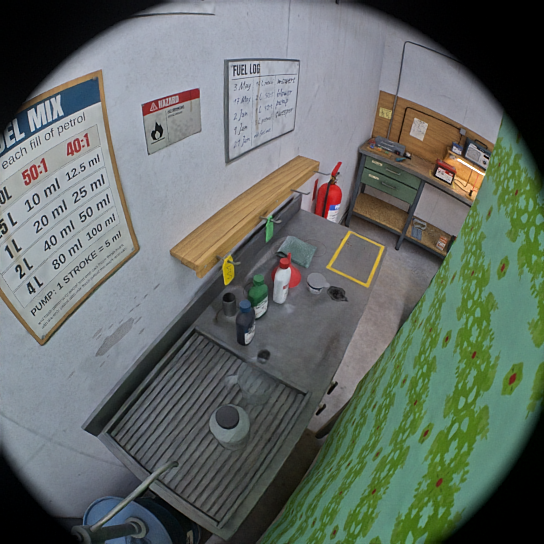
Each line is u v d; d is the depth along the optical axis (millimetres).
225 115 620
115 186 454
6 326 329
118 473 885
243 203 856
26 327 372
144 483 353
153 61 353
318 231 1256
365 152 2086
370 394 593
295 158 1114
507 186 205
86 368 579
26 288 351
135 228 567
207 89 520
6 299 313
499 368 145
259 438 680
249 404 742
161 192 587
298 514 480
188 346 850
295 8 527
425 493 141
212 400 744
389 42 1495
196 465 619
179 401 745
